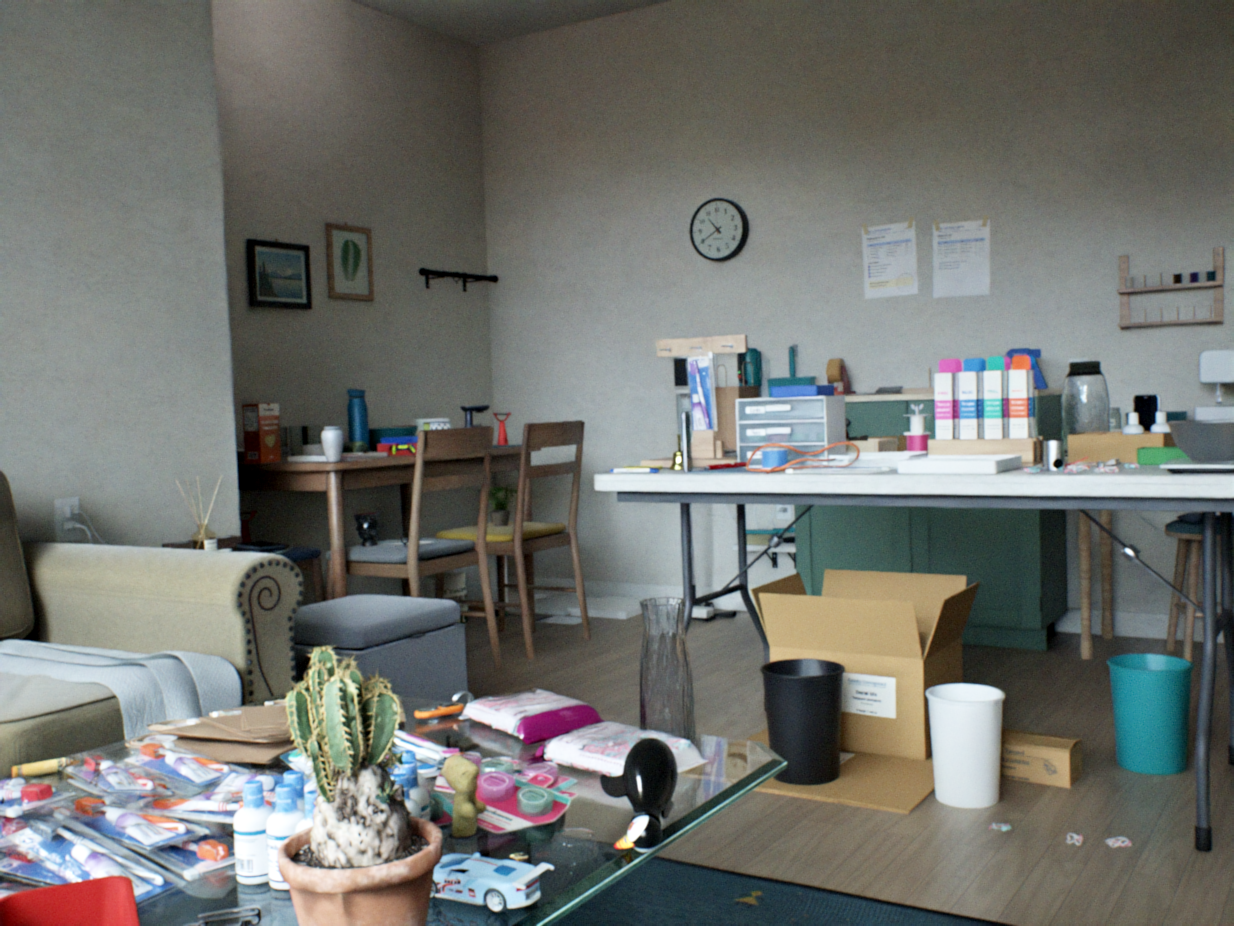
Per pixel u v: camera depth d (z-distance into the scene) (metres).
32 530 3.133
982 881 2.289
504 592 4.925
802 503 2.772
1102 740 3.154
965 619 3.221
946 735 2.693
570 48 5.505
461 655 3.210
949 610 3.033
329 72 4.963
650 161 5.327
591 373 5.561
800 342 5.014
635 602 5.340
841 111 4.857
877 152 4.791
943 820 2.617
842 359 4.776
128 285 3.374
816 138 4.919
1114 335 4.377
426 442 3.891
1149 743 2.862
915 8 4.675
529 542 4.470
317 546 4.902
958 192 4.635
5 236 3.073
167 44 3.484
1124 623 4.412
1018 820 2.601
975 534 4.273
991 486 2.503
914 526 4.379
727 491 2.825
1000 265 4.571
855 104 4.825
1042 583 4.178
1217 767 2.903
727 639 4.624
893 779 2.868
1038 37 4.446
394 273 5.286
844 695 3.099
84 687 2.276
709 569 5.307
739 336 3.128
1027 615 4.189
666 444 5.379
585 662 4.313
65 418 3.212
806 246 4.972
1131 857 2.377
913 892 2.251
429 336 5.478
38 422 3.148
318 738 1.081
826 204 4.915
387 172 5.250
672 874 2.347
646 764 1.407
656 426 5.400
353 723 1.067
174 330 3.502
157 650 2.609
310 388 4.872
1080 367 2.962
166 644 2.593
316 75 4.902
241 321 4.578
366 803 1.090
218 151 3.635
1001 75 4.523
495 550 4.456
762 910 2.172
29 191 3.128
